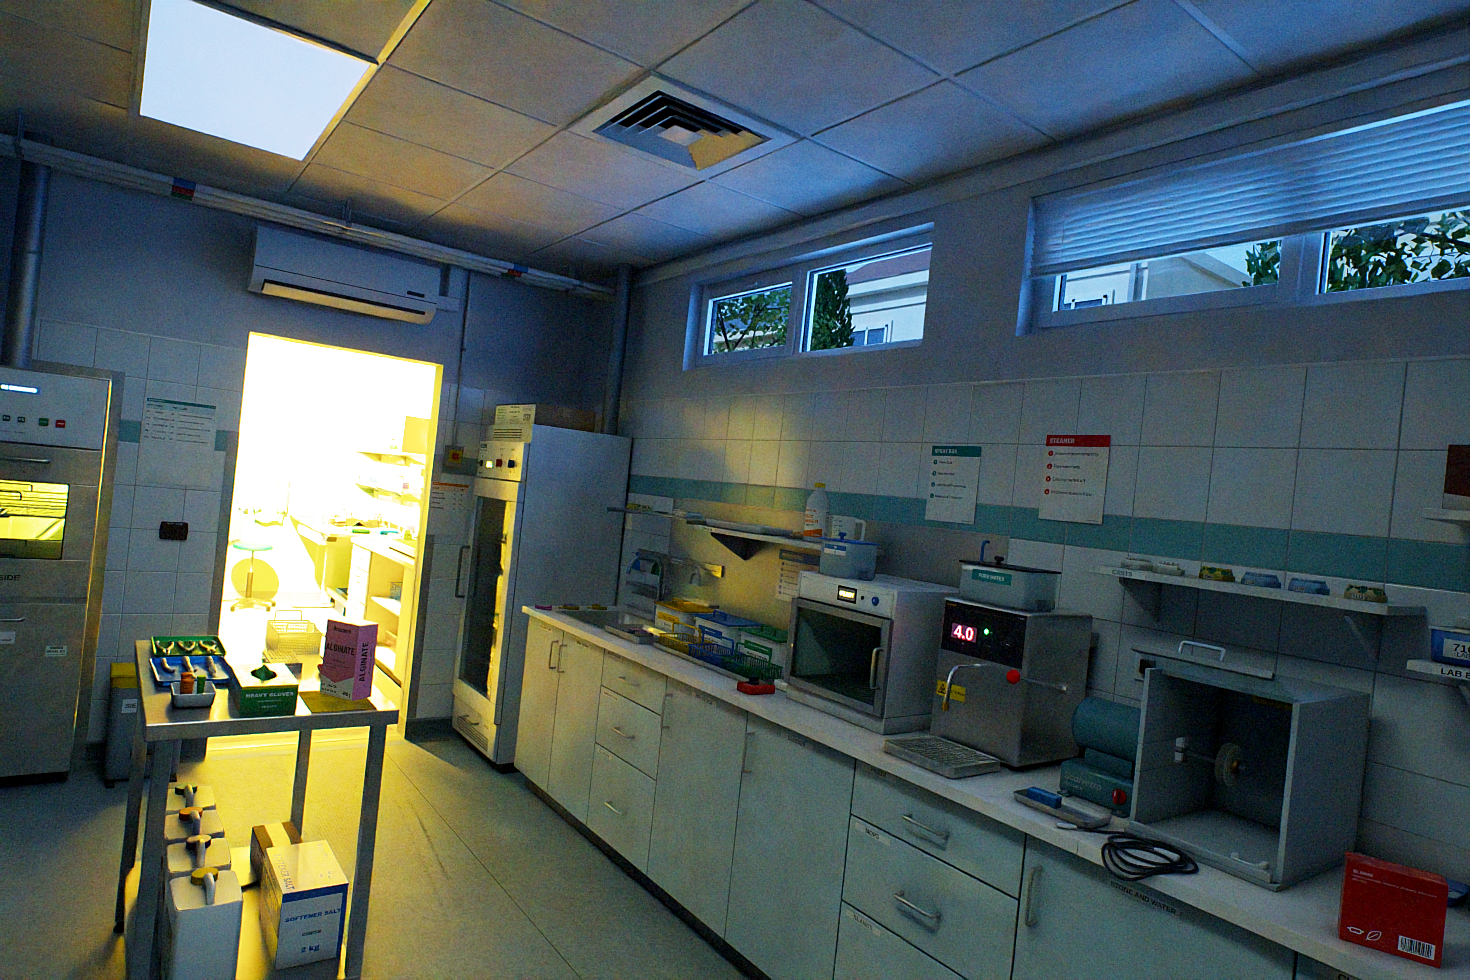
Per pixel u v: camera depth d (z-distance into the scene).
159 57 2.734
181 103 3.091
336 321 4.478
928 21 2.114
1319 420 2.060
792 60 2.368
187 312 4.094
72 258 3.830
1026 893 1.934
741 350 4.101
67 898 2.828
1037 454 2.675
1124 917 1.752
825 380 3.501
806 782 2.543
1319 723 1.709
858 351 3.469
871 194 3.311
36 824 3.326
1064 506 2.578
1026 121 2.597
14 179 3.699
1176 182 2.407
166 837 2.398
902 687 2.516
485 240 4.558
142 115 3.243
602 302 5.184
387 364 9.146
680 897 3.009
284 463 8.552
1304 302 2.176
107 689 3.999
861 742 2.384
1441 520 1.710
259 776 4.043
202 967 2.059
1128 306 2.542
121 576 4.004
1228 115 2.259
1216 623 2.209
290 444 8.648
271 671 2.319
